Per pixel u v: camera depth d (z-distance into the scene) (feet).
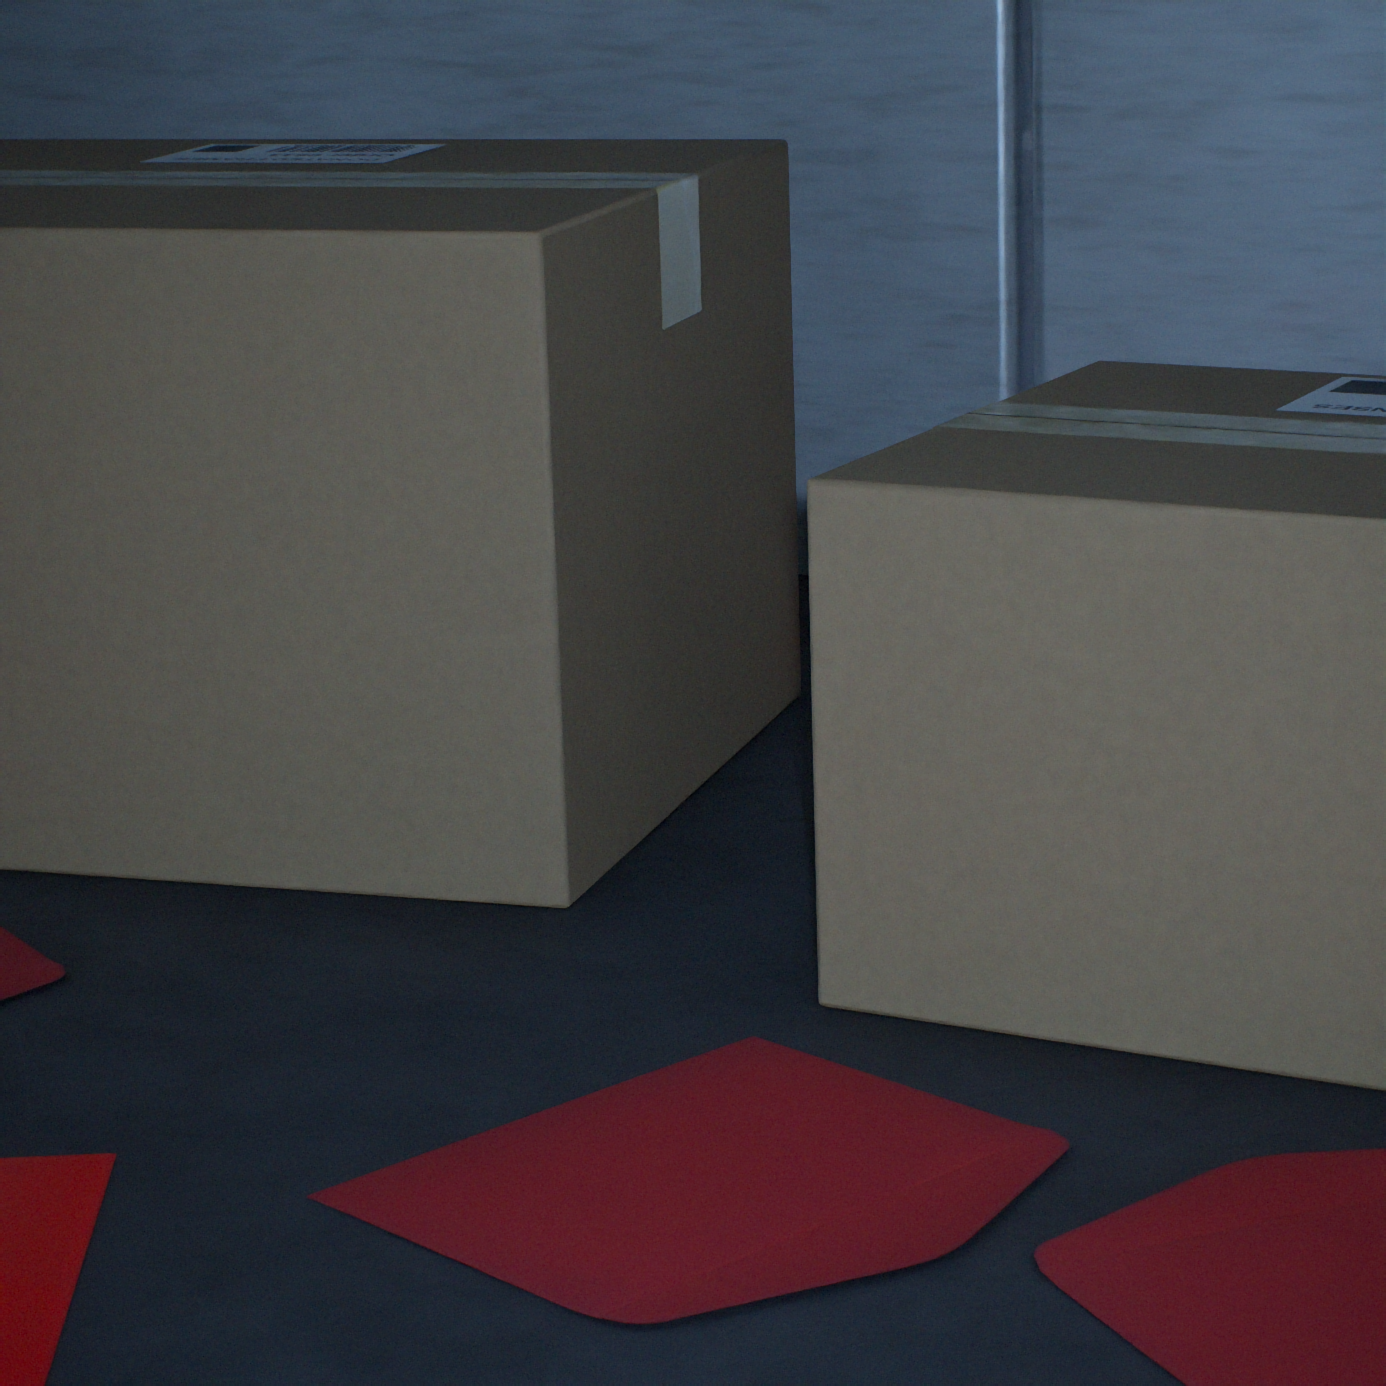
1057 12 4.967
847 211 5.152
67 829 3.933
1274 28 4.861
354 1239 2.936
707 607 4.199
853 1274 2.817
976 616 3.268
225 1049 3.388
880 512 3.290
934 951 3.373
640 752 3.982
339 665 3.781
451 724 3.759
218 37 5.457
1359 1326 2.696
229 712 3.835
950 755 3.315
